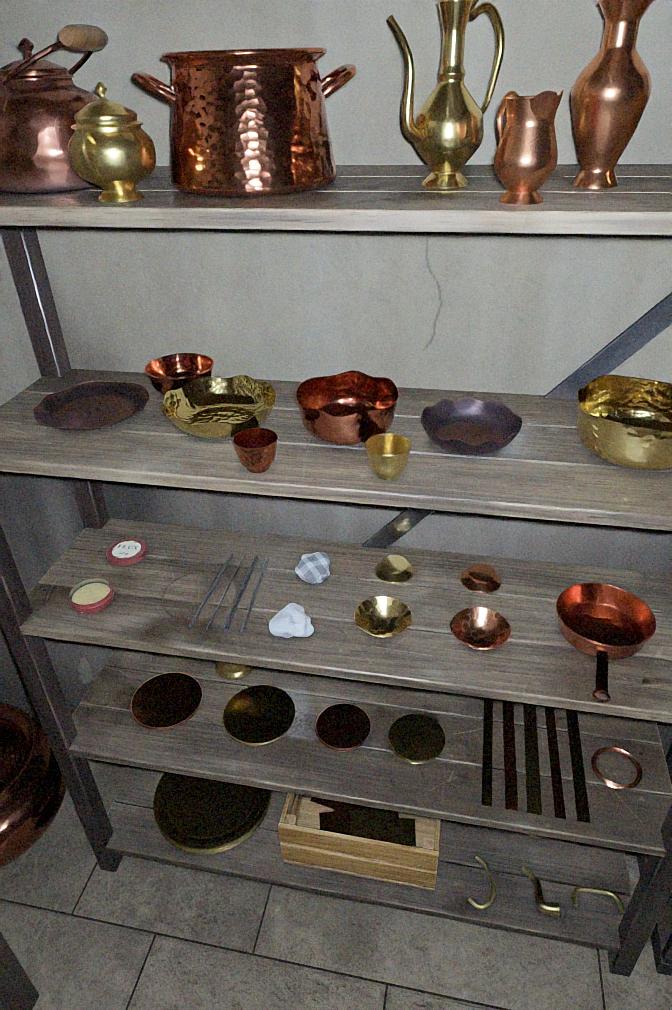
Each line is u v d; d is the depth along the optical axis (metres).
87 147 0.763
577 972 1.511
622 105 0.740
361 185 0.867
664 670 1.116
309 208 0.745
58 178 0.870
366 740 1.445
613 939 1.455
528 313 1.105
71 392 1.202
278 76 0.766
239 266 1.159
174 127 0.825
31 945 1.588
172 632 1.222
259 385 1.150
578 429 0.983
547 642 1.176
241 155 0.789
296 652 1.173
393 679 1.125
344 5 0.928
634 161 0.960
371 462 0.938
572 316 1.094
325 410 1.114
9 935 1.608
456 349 1.162
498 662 1.141
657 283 1.042
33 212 0.806
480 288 1.099
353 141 1.018
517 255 1.060
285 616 1.196
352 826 1.659
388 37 0.938
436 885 1.560
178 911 1.643
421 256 1.090
